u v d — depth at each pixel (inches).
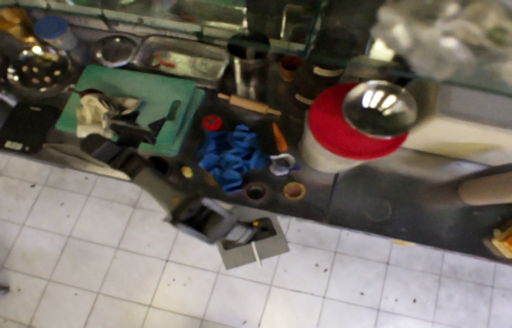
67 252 64.70
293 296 62.48
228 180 33.91
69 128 35.56
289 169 33.59
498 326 60.88
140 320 60.98
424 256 64.88
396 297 62.50
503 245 31.45
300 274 63.74
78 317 61.03
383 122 25.32
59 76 38.36
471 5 12.35
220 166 34.72
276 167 31.90
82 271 63.61
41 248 64.89
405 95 23.75
